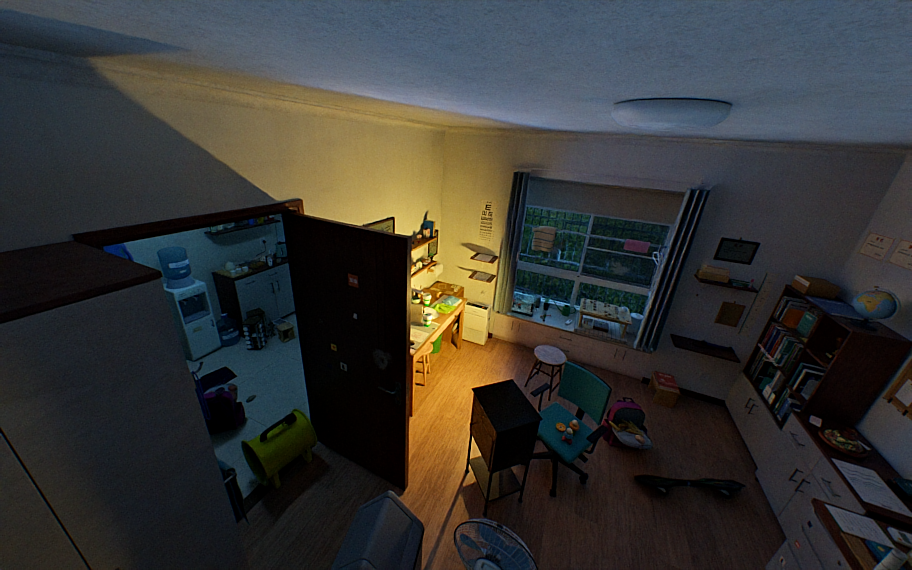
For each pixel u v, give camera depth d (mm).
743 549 2223
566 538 2213
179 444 1143
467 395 3413
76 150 1153
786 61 597
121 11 588
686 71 712
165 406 1075
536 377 3758
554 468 2578
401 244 1703
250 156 1732
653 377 3574
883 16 401
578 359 4084
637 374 3789
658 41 543
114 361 925
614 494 2523
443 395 3389
